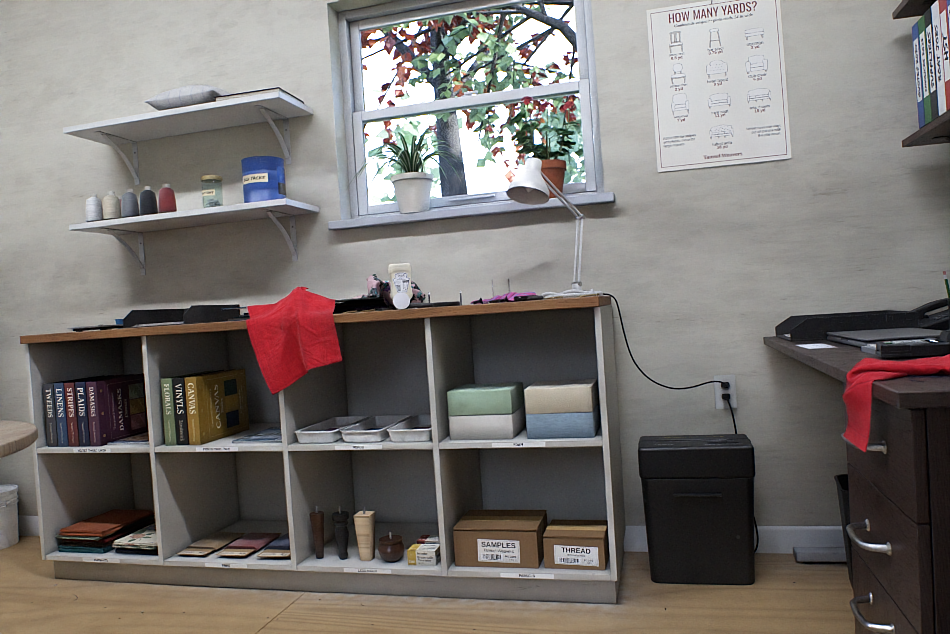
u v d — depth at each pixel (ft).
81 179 10.040
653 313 8.118
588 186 8.572
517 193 7.583
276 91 8.285
